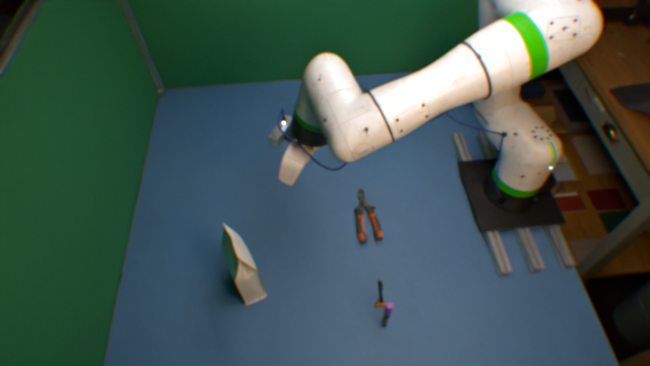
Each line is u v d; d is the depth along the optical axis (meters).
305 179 1.333
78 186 0.976
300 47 1.498
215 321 1.071
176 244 1.202
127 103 1.286
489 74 0.729
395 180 1.328
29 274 0.780
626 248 1.915
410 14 1.432
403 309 1.086
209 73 1.551
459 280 1.130
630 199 2.073
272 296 1.109
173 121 1.489
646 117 1.467
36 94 0.844
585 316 1.068
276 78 1.600
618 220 1.987
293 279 1.137
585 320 1.062
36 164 0.828
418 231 1.220
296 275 1.144
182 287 1.126
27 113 0.812
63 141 0.929
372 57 1.563
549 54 0.723
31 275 0.785
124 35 1.299
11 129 0.763
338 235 1.215
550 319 1.065
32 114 0.827
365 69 1.605
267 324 1.066
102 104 1.124
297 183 1.325
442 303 1.094
